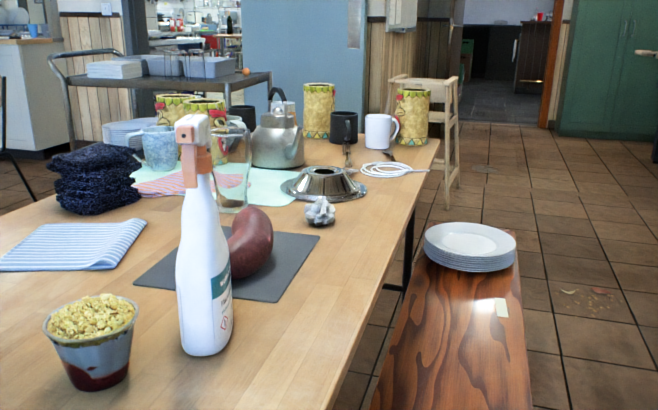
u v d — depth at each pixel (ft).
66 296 2.471
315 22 11.735
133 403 1.799
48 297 2.460
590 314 7.163
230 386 1.889
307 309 2.393
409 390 3.304
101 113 14.754
